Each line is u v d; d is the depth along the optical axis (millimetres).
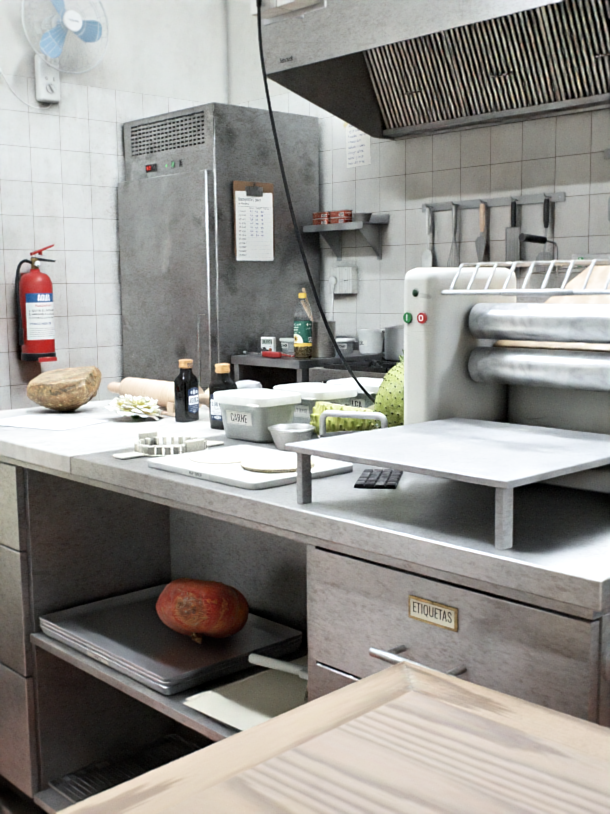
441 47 3837
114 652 1896
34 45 4356
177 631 1937
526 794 821
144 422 2236
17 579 2061
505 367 1582
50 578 2085
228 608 1877
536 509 1341
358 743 916
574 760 879
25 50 4330
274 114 4393
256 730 945
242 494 1458
